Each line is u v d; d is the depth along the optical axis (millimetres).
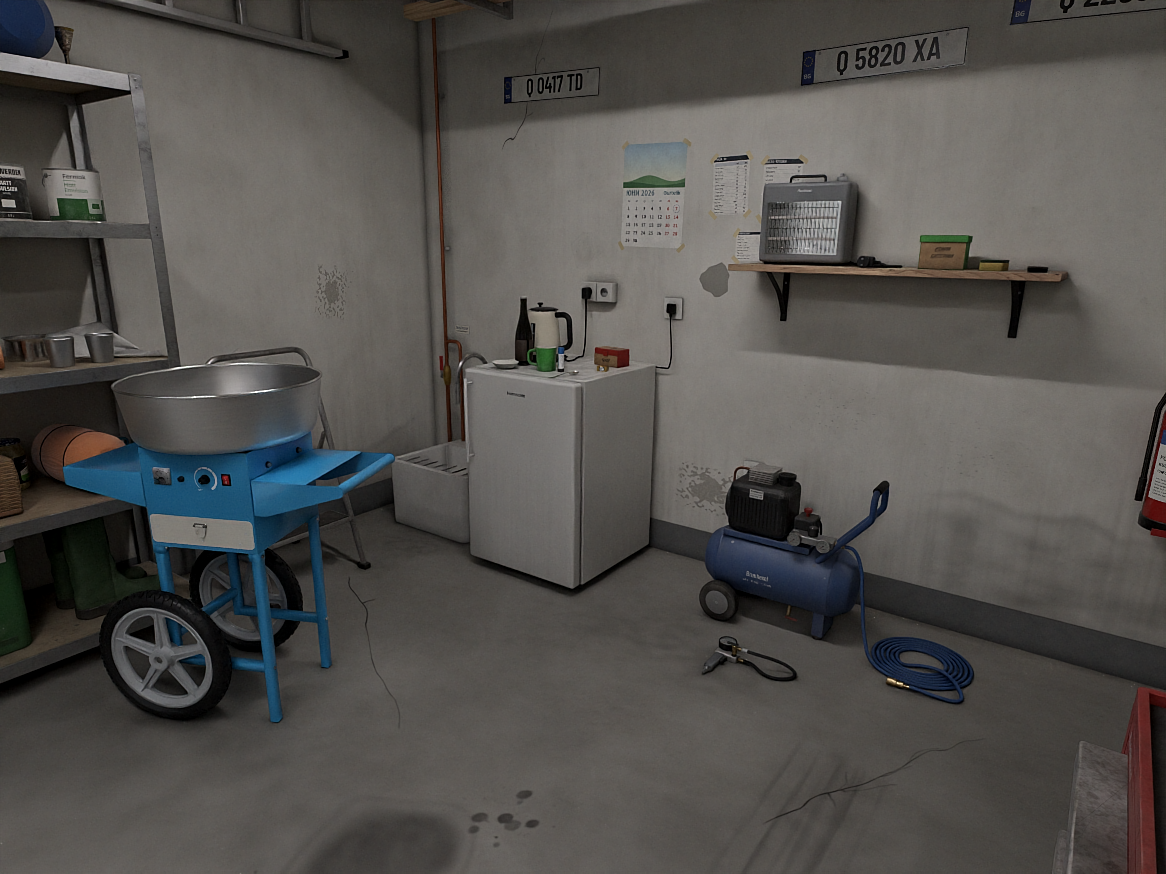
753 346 2877
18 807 1788
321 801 1820
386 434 3776
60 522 2212
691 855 1673
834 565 2483
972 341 2431
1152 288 2132
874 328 2601
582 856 1667
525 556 2964
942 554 2630
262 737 2050
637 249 3083
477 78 3376
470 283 3670
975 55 2259
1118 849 524
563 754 1997
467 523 3355
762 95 2654
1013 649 2547
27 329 2453
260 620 2027
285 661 2419
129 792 1841
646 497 3216
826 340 2708
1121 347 2203
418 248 3743
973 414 2475
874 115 2457
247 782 1880
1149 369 2176
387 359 3700
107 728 2079
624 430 2971
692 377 3061
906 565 2713
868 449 2703
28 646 2266
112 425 2714
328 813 1782
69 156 2468
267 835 1714
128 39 2550
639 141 2973
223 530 1963
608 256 3172
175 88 2698
